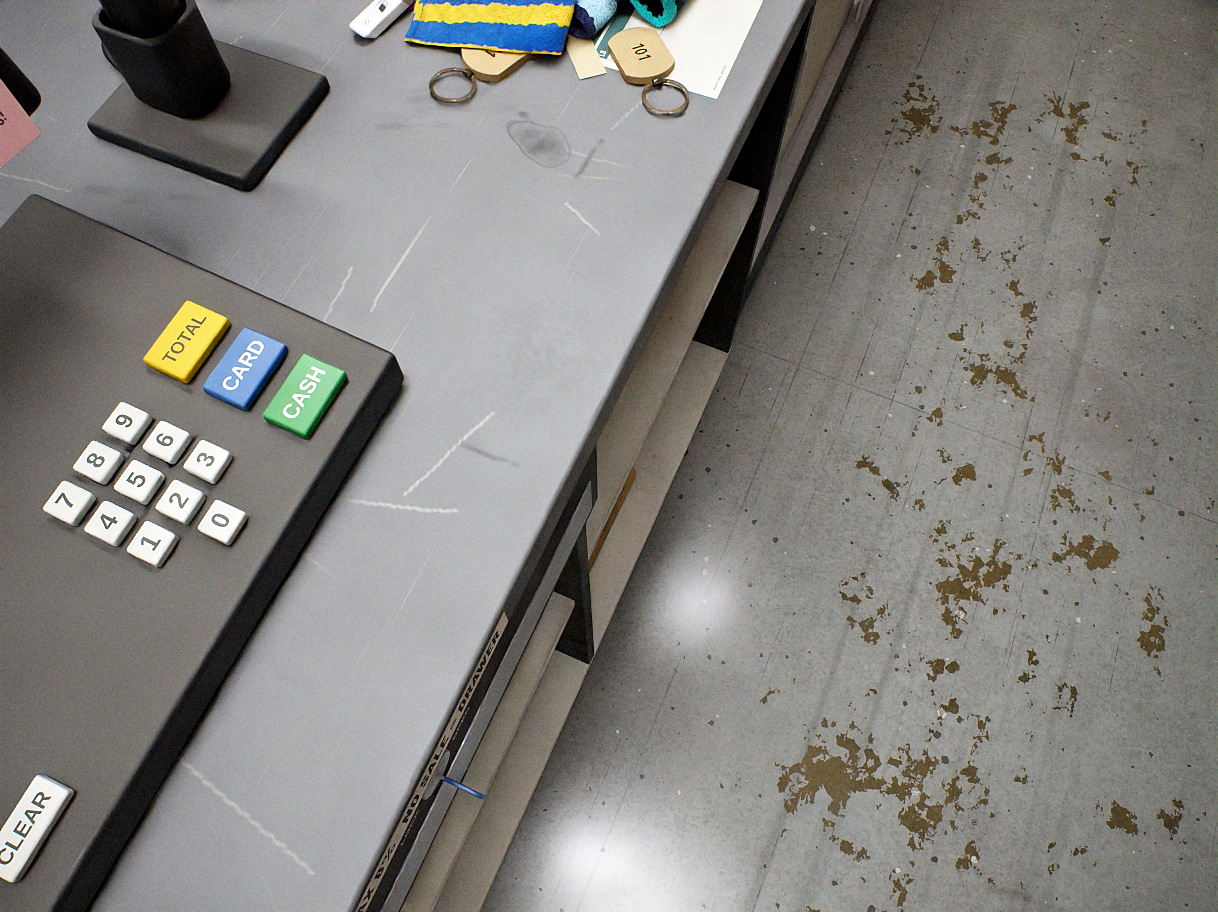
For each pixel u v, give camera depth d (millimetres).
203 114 525
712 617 1374
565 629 1084
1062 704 1320
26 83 350
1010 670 1341
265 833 373
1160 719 1310
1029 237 1681
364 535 428
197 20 487
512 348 472
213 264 494
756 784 1273
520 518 432
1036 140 1783
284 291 487
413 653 405
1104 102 1829
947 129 1793
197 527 394
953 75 1857
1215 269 1653
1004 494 1461
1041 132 1792
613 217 508
